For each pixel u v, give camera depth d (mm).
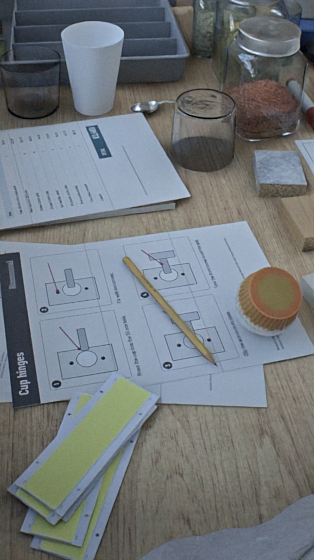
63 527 525
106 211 854
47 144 971
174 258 797
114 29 1048
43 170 920
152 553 465
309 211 844
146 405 618
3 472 568
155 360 673
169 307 725
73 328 704
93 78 1013
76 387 643
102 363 668
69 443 581
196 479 569
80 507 540
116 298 742
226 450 594
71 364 666
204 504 550
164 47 1193
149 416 622
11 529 526
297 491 561
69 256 794
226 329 709
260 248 815
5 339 689
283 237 836
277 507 549
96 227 842
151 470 576
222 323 716
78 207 858
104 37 1062
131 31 1243
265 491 561
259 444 599
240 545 446
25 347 681
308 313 733
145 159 948
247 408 631
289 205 853
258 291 682
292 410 630
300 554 415
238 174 942
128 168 930
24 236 824
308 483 568
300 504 507
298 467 580
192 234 833
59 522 529
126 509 545
